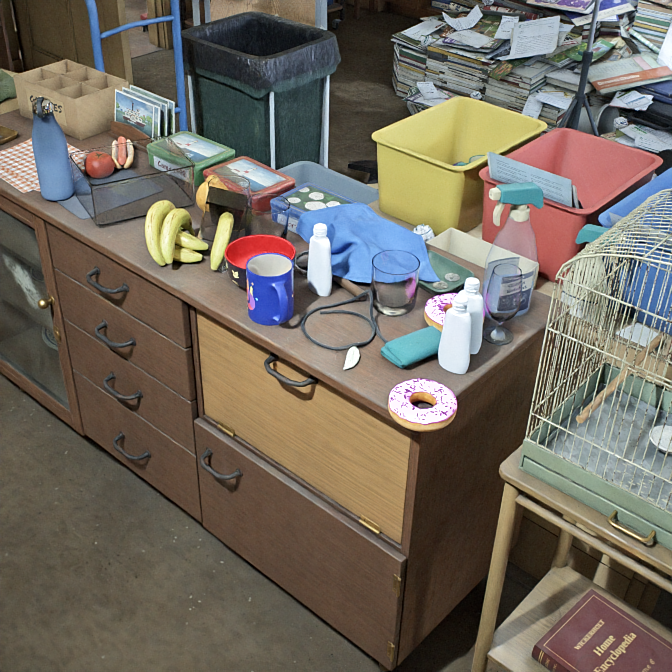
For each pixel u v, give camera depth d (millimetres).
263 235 1716
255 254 1732
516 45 4153
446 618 2031
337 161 3974
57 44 4222
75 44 4110
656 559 1305
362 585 1703
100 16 3880
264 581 2105
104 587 2082
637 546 1323
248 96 2809
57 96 2186
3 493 2316
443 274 1727
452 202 2239
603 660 1665
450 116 2538
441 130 2530
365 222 1772
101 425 2203
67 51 4163
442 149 2567
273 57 2706
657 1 4102
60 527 2227
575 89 4059
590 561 2012
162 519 2255
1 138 2204
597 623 1731
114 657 1933
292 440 1694
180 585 2091
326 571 1771
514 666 1692
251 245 1723
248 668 1918
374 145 4120
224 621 2013
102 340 1910
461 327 1432
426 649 1965
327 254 1614
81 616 2016
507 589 2100
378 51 5185
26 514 2259
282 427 1699
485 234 2223
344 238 1714
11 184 2006
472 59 4239
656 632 1760
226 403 1800
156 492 2329
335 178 2814
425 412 1351
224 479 1823
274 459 1767
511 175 2077
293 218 1835
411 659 1944
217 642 1969
